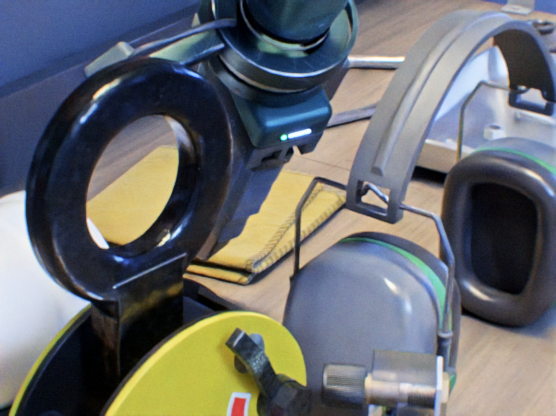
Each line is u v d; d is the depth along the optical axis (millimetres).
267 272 843
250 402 538
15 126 941
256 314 522
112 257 472
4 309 626
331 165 1000
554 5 1352
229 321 509
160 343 489
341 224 908
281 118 597
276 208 904
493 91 1111
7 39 955
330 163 1002
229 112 627
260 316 523
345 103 1117
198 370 504
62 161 438
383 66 1191
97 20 1042
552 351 764
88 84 447
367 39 1273
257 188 667
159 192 924
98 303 476
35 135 963
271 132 597
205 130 486
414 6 1374
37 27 980
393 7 1369
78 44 1028
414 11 1358
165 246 492
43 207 441
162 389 491
